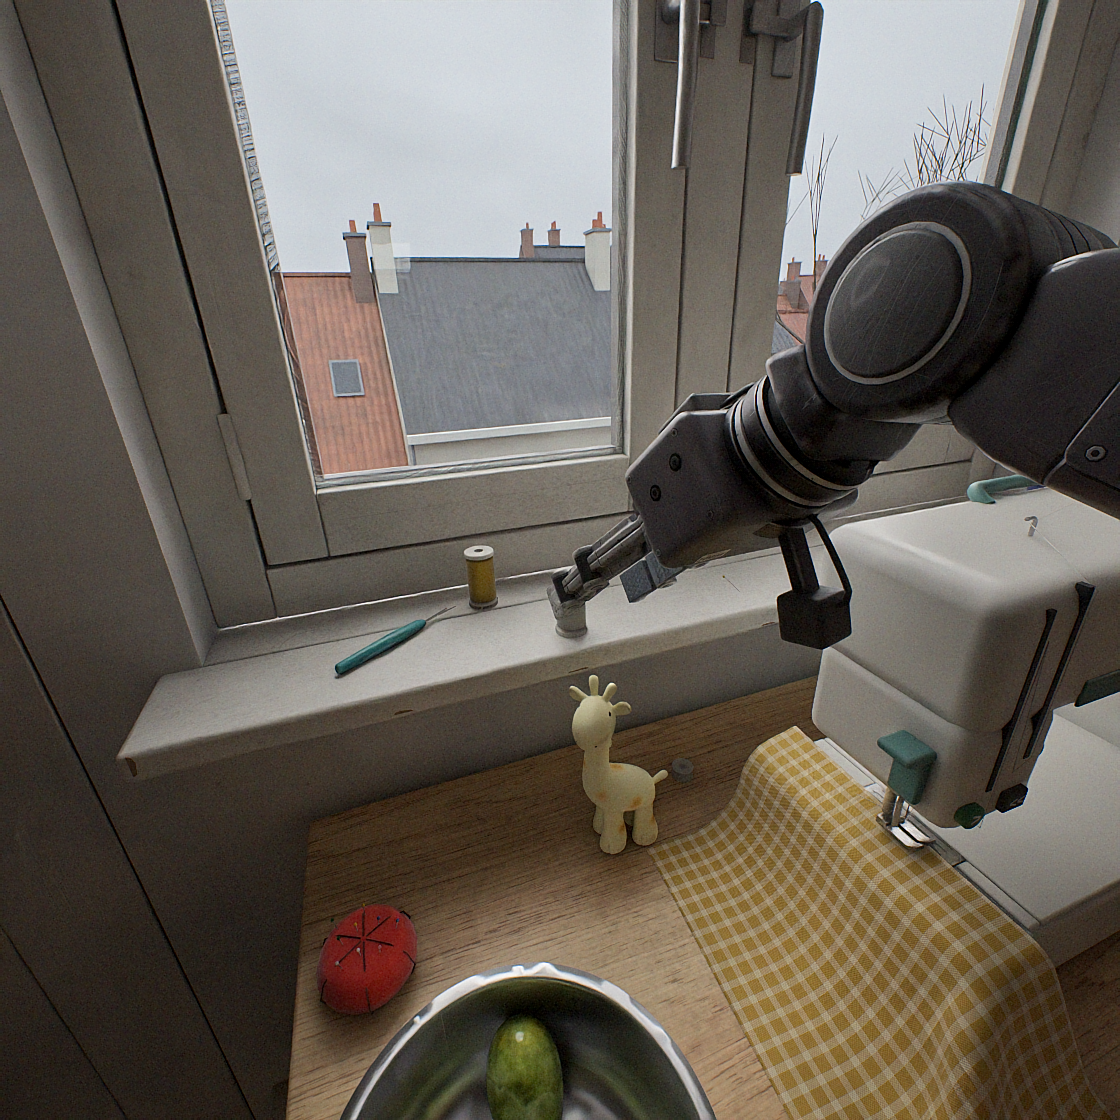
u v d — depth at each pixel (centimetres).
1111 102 60.9
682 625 47.4
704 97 47.3
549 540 57.6
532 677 43.4
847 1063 31.7
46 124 33.9
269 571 49.0
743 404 23.7
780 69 48.3
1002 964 29.3
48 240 32.2
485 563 49.5
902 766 30.4
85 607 39.7
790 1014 34.1
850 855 36.1
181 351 41.1
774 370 21.7
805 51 45.3
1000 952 29.7
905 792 30.5
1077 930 33.6
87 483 37.1
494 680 42.3
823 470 21.9
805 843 39.3
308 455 47.8
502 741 57.4
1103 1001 34.3
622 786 42.8
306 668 43.1
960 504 36.4
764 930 38.7
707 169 49.5
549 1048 28.8
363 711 39.3
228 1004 57.4
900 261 16.3
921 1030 30.5
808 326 19.7
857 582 32.2
